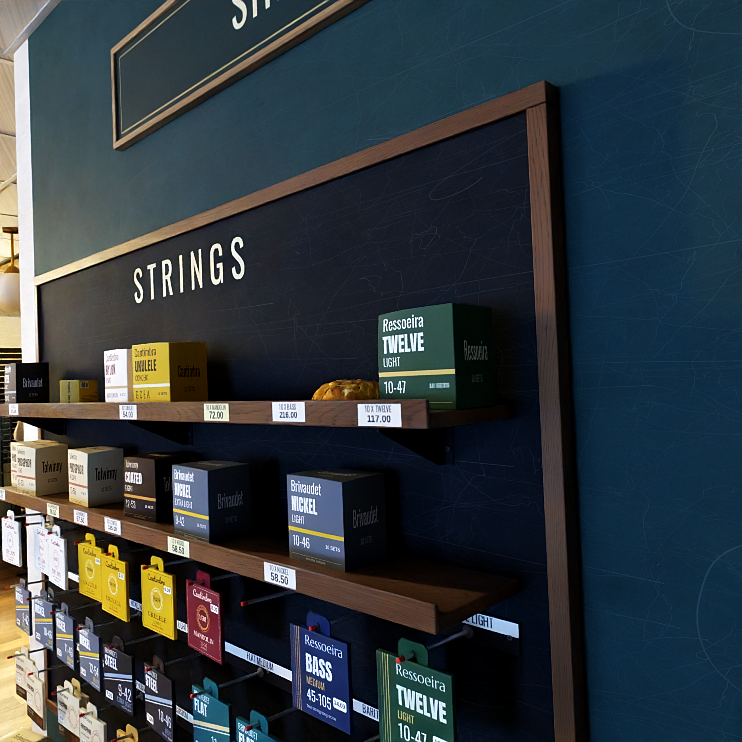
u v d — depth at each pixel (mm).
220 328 1145
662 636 643
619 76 667
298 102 1022
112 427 1449
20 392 1555
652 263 646
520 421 728
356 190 905
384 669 723
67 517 1238
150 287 1320
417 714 691
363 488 810
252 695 1089
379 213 875
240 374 1104
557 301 692
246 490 989
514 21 752
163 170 1320
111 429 1452
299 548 845
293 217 1001
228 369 1129
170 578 1055
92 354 1518
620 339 669
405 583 731
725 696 604
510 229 734
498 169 745
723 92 600
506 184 737
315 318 968
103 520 1127
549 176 692
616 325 672
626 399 665
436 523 813
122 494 1337
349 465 921
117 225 1467
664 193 637
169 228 1249
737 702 597
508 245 736
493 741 757
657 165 641
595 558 690
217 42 1154
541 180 698
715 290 606
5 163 2855
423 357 691
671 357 634
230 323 1123
